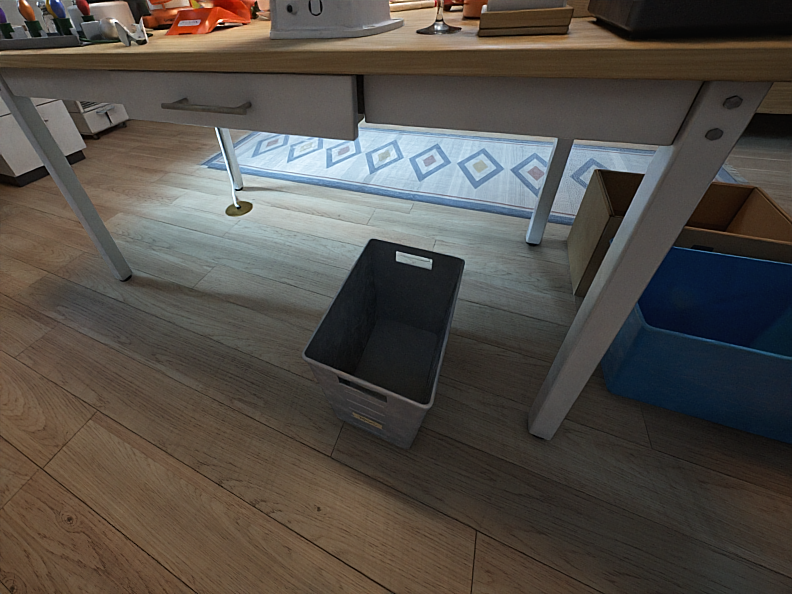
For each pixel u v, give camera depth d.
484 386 0.782
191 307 1.051
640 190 0.395
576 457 0.657
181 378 0.858
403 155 1.814
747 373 0.577
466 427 0.715
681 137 0.331
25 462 0.726
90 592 0.558
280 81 0.456
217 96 0.516
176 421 0.772
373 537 0.586
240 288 1.102
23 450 0.746
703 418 0.688
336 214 1.410
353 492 0.639
